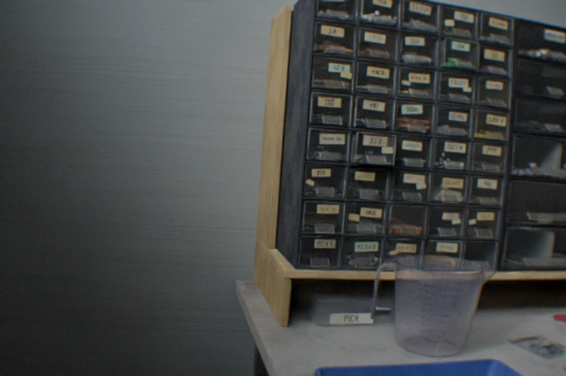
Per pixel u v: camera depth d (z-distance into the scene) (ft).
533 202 3.321
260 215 3.659
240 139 3.730
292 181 2.981
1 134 3.466
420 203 2.908
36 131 3.505
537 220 3.250
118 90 3.572
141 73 3.586
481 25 3.202
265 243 3.415
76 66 3.512
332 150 3.114
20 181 3.514
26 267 3.566
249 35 3.679
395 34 2.863
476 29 2.894
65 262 3.608
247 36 3.677
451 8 2.857
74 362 3.671
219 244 3.767
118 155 3.608
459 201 3.030
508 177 2.985
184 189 3.698
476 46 2.895
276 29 3.453
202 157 3.699
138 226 3.669
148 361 3.755
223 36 3.652
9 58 3.430
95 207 3.612
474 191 3.299
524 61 3.058
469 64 2.970
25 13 3.421
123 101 3.583
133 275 3.690
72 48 3.497
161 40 3.588
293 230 2.892
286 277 2.813
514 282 4.170
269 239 3.305
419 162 2.911
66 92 3.516
